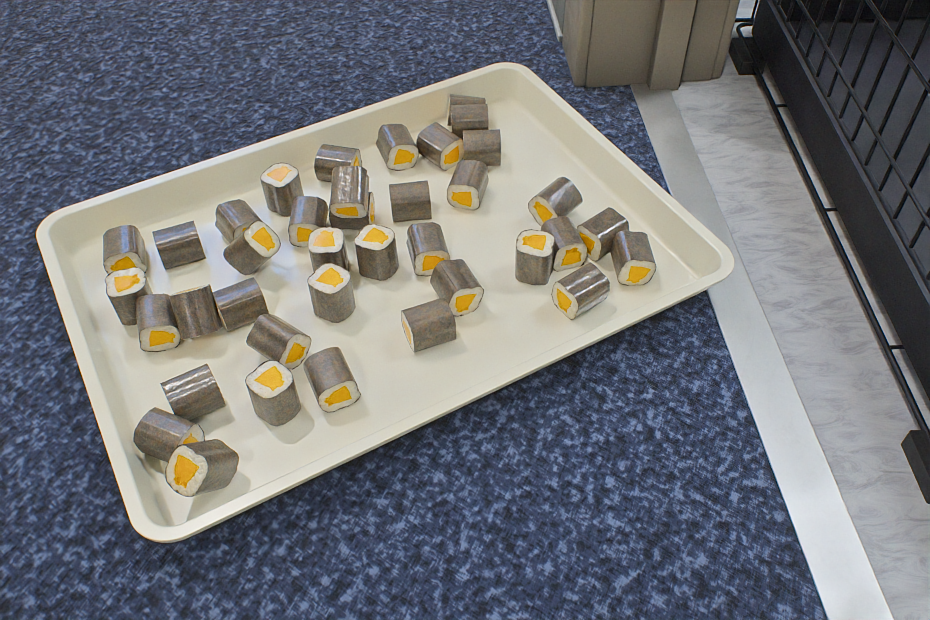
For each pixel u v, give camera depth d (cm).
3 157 74.2
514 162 72.7
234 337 60.1
